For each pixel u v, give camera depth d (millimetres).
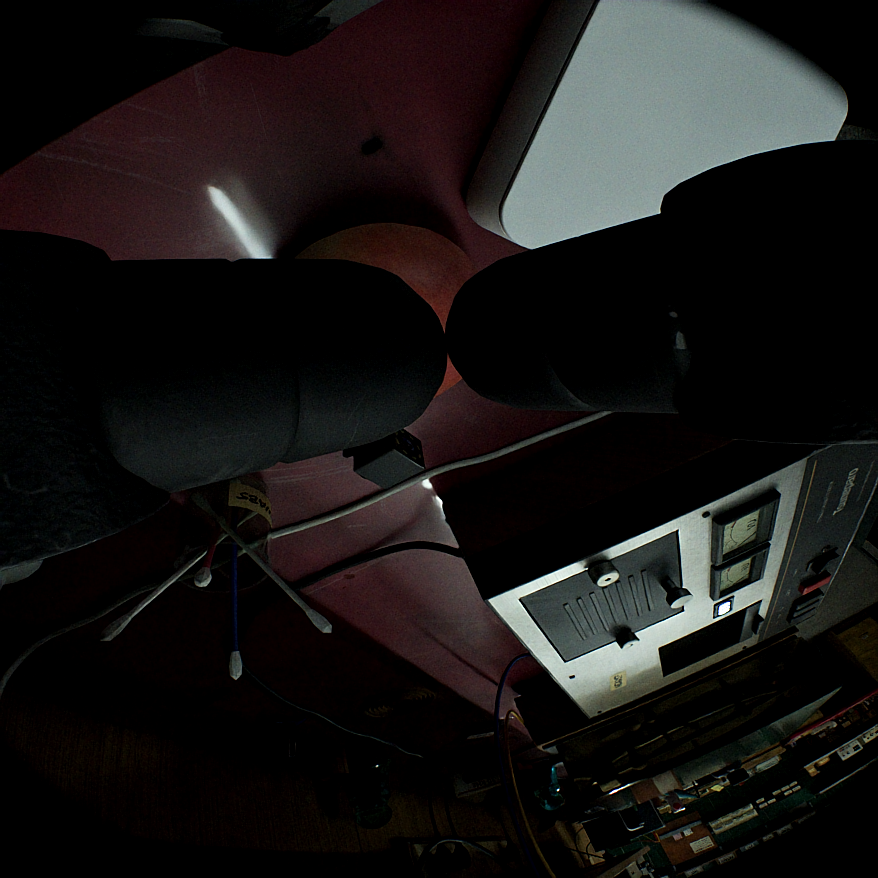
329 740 584
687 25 137
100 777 378
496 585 263
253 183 183
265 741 540
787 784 3994
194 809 447
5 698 345
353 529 331
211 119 164
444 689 556
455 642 481
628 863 995
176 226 186
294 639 403
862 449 270
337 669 457
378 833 707
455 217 213
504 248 228
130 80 692
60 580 292
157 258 191
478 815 1108
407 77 171
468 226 217
